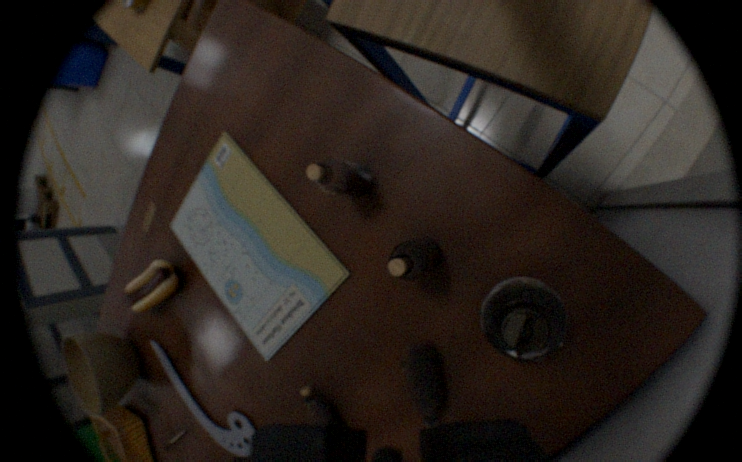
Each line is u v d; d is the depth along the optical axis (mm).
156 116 1898
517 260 330
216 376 532
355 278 406
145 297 538
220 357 522
